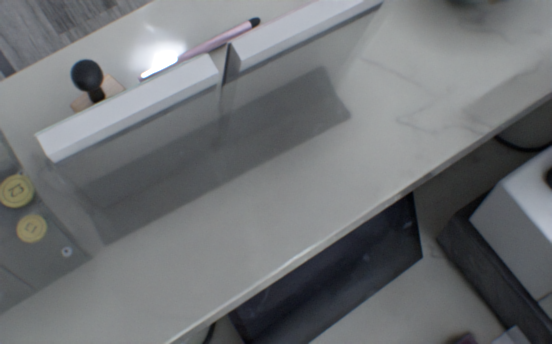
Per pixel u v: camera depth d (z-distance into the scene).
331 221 0.554
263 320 0.737
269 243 0.546
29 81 0.602
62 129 0.351
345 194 0.563
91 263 0.539
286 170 0.571
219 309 0.527
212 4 0.635
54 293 0.530
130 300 0.528
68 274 0.536
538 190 0.667
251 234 0.549
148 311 0.525
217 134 0.583
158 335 0.518
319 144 0.580
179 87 0.363
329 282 0.768
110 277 0.535
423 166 0.573
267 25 0.376
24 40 1.890
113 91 0.576
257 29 0.375
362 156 0.576
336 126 0.587
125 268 0.538
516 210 0.672
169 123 0.414
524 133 0.942
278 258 0.542
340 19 0.396
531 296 0.748
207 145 0.537
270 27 0.376
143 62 0.611
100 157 0.404
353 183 0.567
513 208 0.675
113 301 0.528
